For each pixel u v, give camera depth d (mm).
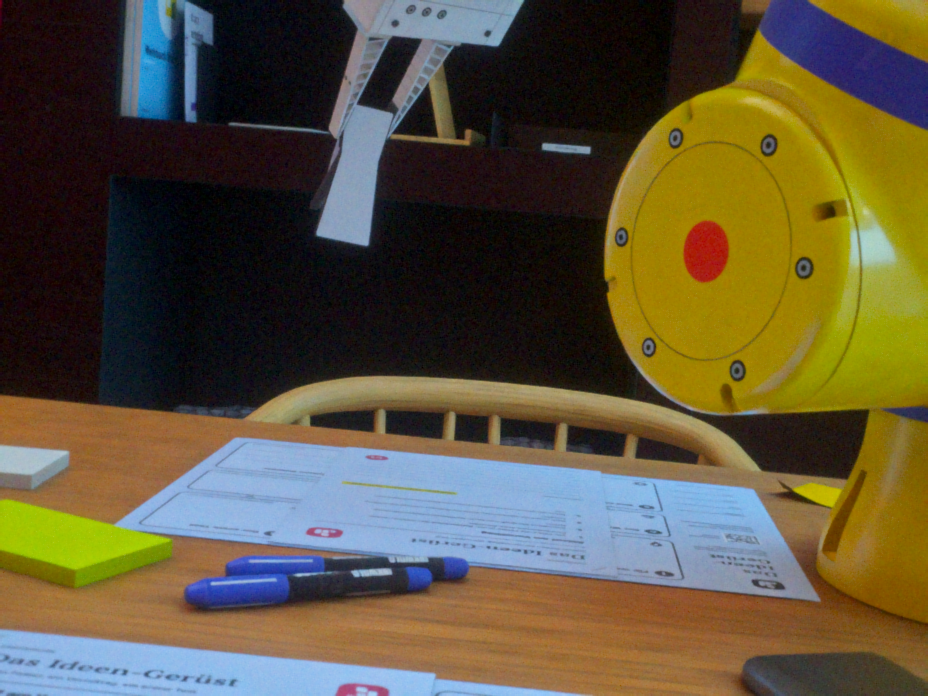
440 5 944
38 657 559
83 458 948
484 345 2583
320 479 939
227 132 2100
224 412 2454
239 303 2609
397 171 2088
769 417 2090
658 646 649
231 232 2594
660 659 631
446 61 2477
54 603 635
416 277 2578
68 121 2117
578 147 2115
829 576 788
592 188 2069
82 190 2128
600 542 832
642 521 902
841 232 557
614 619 686
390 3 916
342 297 2593
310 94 2503
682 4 2027
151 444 1016
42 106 2117
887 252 573
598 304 2558
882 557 747
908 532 740
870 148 563
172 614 634
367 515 848
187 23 2242
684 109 633
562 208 2076
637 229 655
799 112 578
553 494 956
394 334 2594
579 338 2568
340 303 2595
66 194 2131
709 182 615
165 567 707
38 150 2126
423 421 2609
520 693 569
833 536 808
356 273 2586
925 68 544
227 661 574
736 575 787
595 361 2571
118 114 2127
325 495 892
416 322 2588
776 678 583
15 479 845
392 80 2488
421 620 657
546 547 808
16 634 584
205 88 2326
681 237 630
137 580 681
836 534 807
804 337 569
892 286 578
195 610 643
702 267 618
